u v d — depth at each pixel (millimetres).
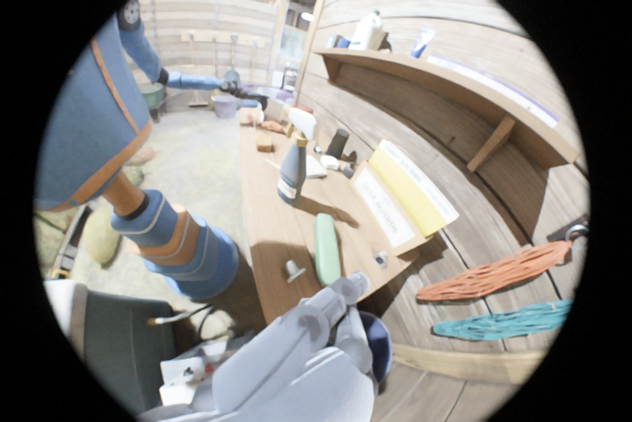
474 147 254
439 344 340
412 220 344
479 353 199
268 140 546
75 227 433
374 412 258
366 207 506
